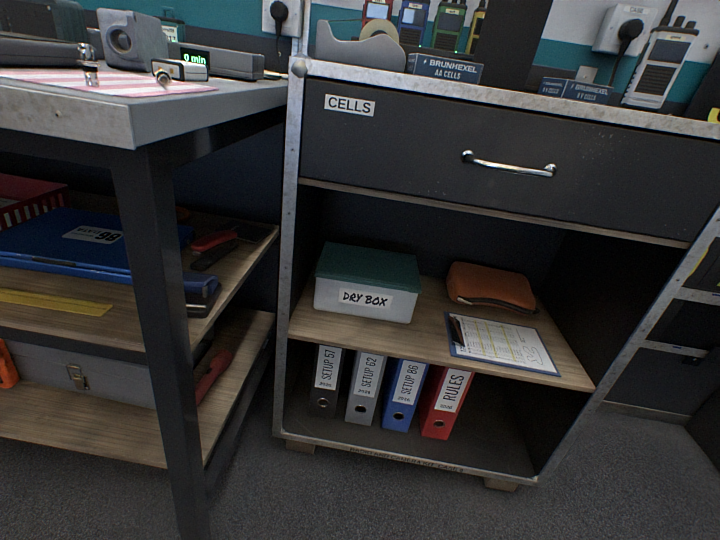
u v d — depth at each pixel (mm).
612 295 769
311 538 832
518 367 786
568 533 920
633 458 1145
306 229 837
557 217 591
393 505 921
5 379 820
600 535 926
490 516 930
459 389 896
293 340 932
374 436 970
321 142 576
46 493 838
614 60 811
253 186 1046
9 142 367
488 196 587
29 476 864
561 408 876
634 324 695
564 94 642
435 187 590
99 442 758
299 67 524
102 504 834
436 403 926
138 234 379
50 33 489
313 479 950
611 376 730
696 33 545
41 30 489
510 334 886
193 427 561
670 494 1054
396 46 585
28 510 804
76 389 847
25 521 786
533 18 654
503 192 582
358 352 875
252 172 1026
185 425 530
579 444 1163
